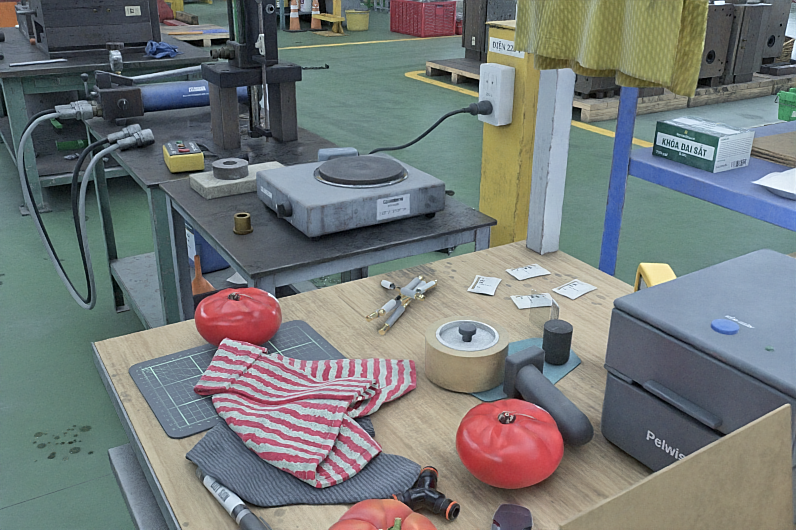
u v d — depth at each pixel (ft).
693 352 2.255
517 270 3.982
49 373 8.162
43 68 11.825
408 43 31.984
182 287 6.545
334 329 3.412
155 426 2.736
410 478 2.428
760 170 4.159
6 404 7.626
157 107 8.451
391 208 5.233
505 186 5.722
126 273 8.960
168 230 6.626
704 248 11.587
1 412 7.500
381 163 5.623
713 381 2.216
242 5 7.042
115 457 2.975
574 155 16.308
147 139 7.338
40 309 9.517
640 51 2.637
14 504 6.310
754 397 2.111
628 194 13.928
